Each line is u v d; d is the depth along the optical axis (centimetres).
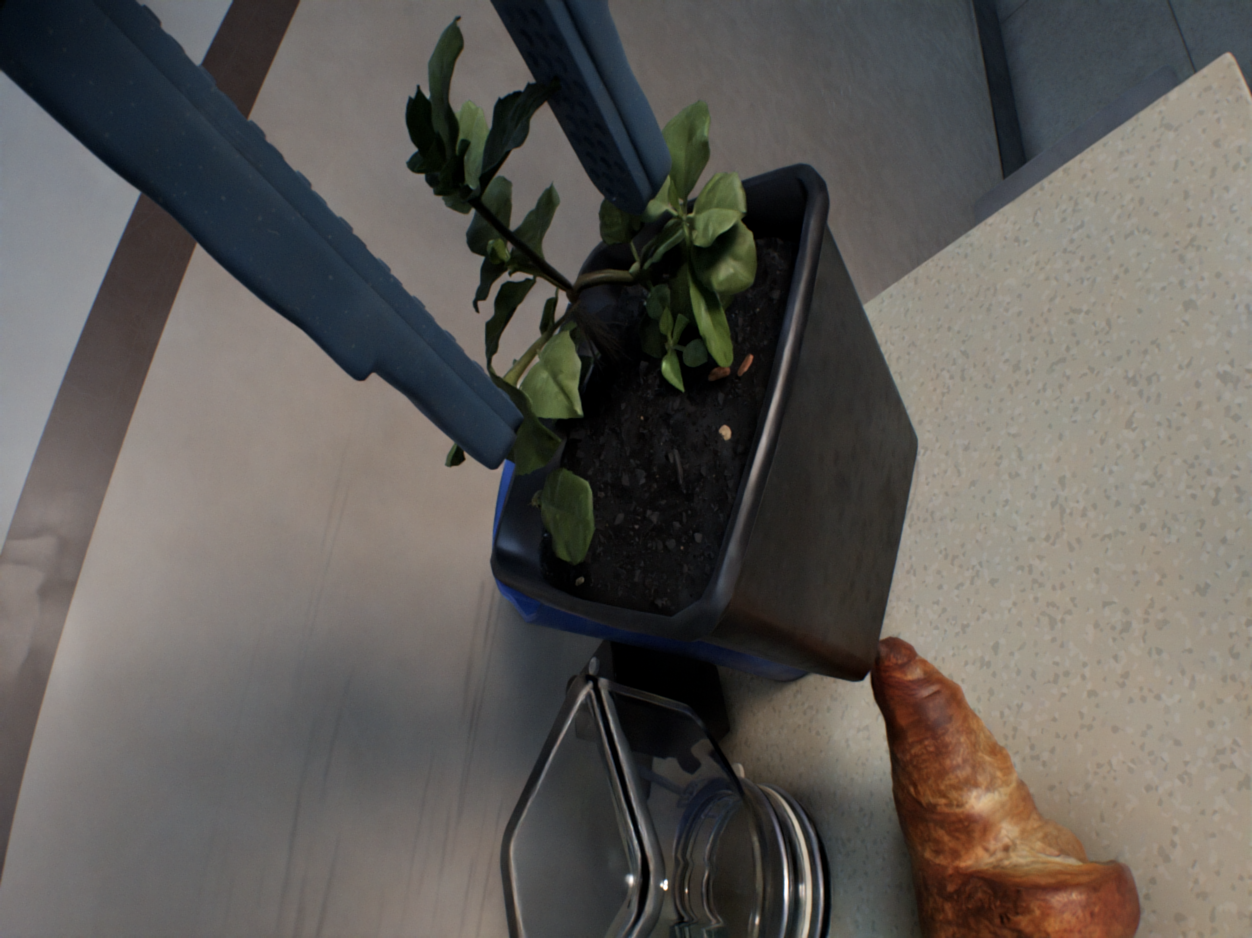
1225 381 21.8
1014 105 122.7
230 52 42.2
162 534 34.5
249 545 36.9
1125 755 22.1
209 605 35.1
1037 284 29.9
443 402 11.9
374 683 39.0
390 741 38.8
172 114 7.3
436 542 42.9
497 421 12.8
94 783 30.4
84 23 6.3
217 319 38.5
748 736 39.3
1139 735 21.8
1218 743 19.5
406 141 48.2
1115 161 27.5
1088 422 26.3
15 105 33.9
